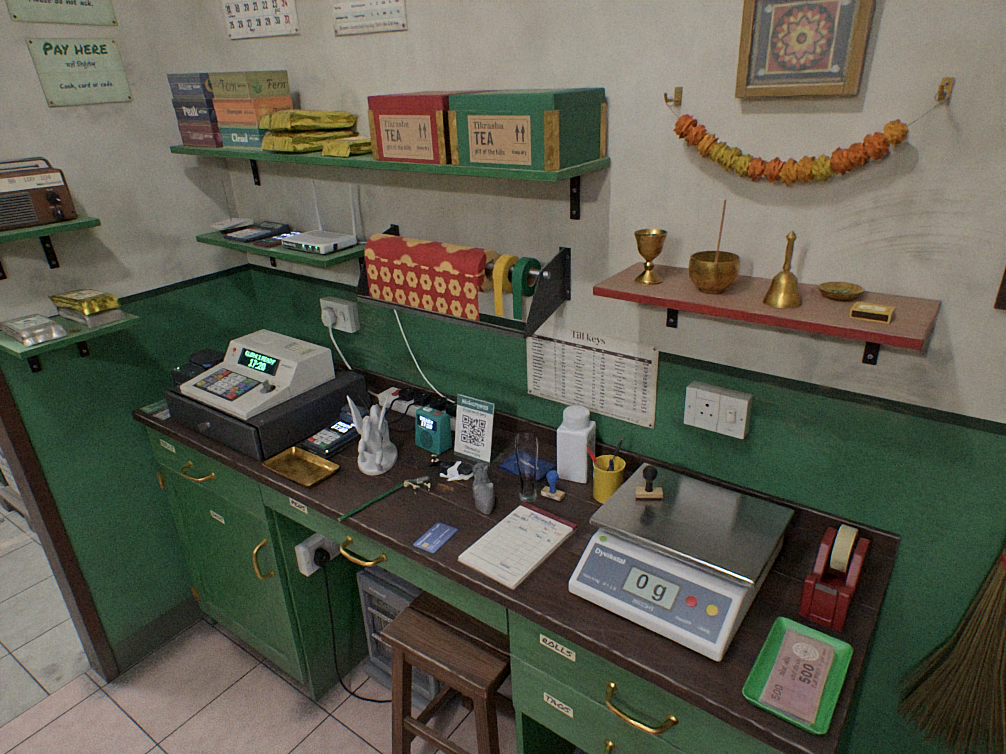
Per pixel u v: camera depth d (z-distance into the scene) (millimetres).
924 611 1283
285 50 1758
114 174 1846
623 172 1318
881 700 1407
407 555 1364
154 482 2133
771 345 1268
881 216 1085
